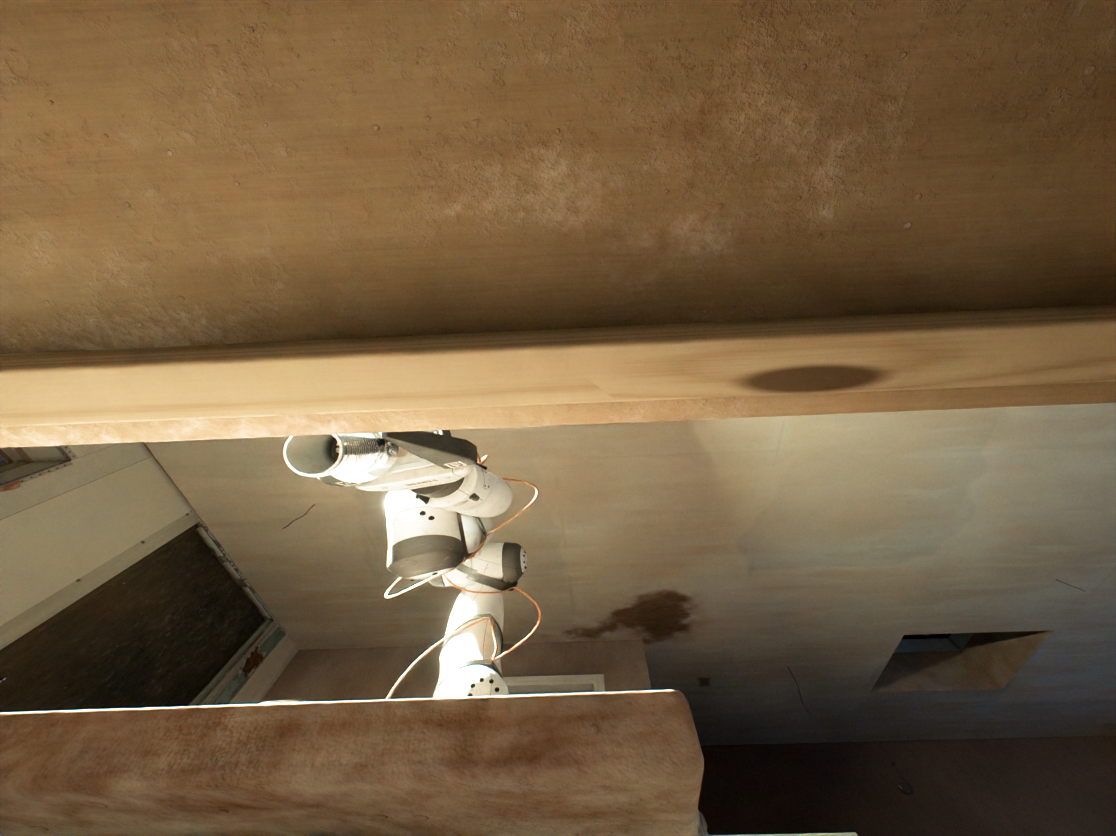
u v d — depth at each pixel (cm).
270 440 208.9
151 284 21.7
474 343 18.8
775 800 349.4
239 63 17.1
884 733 381.0
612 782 8.1
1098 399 25.5
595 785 8.1
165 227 20.3
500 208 19.9
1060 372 17.9
